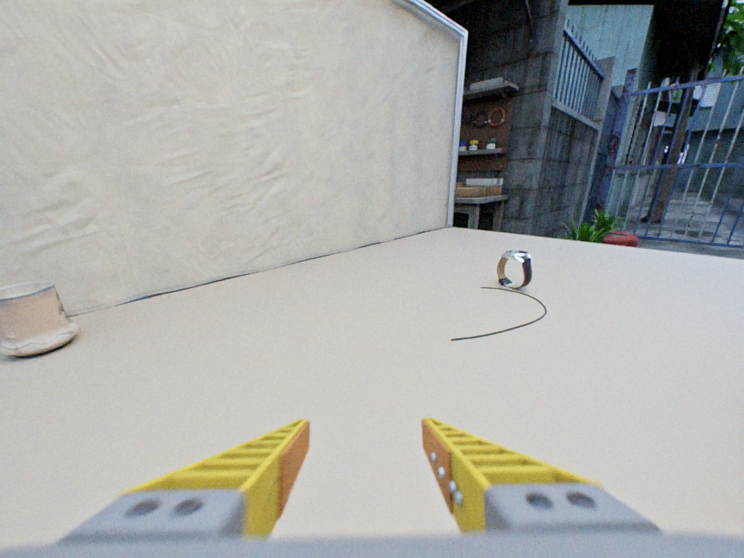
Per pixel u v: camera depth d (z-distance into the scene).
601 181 4.049
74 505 0.231
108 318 0.546
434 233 1.317
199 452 0.275
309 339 0.465
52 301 0.436
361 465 0.260
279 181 0.801
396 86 1.038
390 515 0.222
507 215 2.312
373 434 0.292
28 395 0.352
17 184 0.479
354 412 0.319
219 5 0.617
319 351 0.433
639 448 0.273
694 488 0.238
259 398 0.342
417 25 1.043
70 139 0.513
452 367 0.392
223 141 0.681
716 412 0.313
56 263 0.530
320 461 0.265
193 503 0.053
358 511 0.225
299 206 0.865
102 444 0.285
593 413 0.314
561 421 0.304
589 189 3.921
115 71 0.533
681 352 0.418
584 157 3.107
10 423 0.311
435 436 0.097
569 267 0.808
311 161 0.860
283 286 0.695
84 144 0.529
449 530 0.212
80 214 0.538
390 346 0.443
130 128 0.564
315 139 0.852
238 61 0.665
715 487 0.238
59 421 0.313
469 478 0.068
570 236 2.533
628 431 0.291
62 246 0.530
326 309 0.571
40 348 0.421
